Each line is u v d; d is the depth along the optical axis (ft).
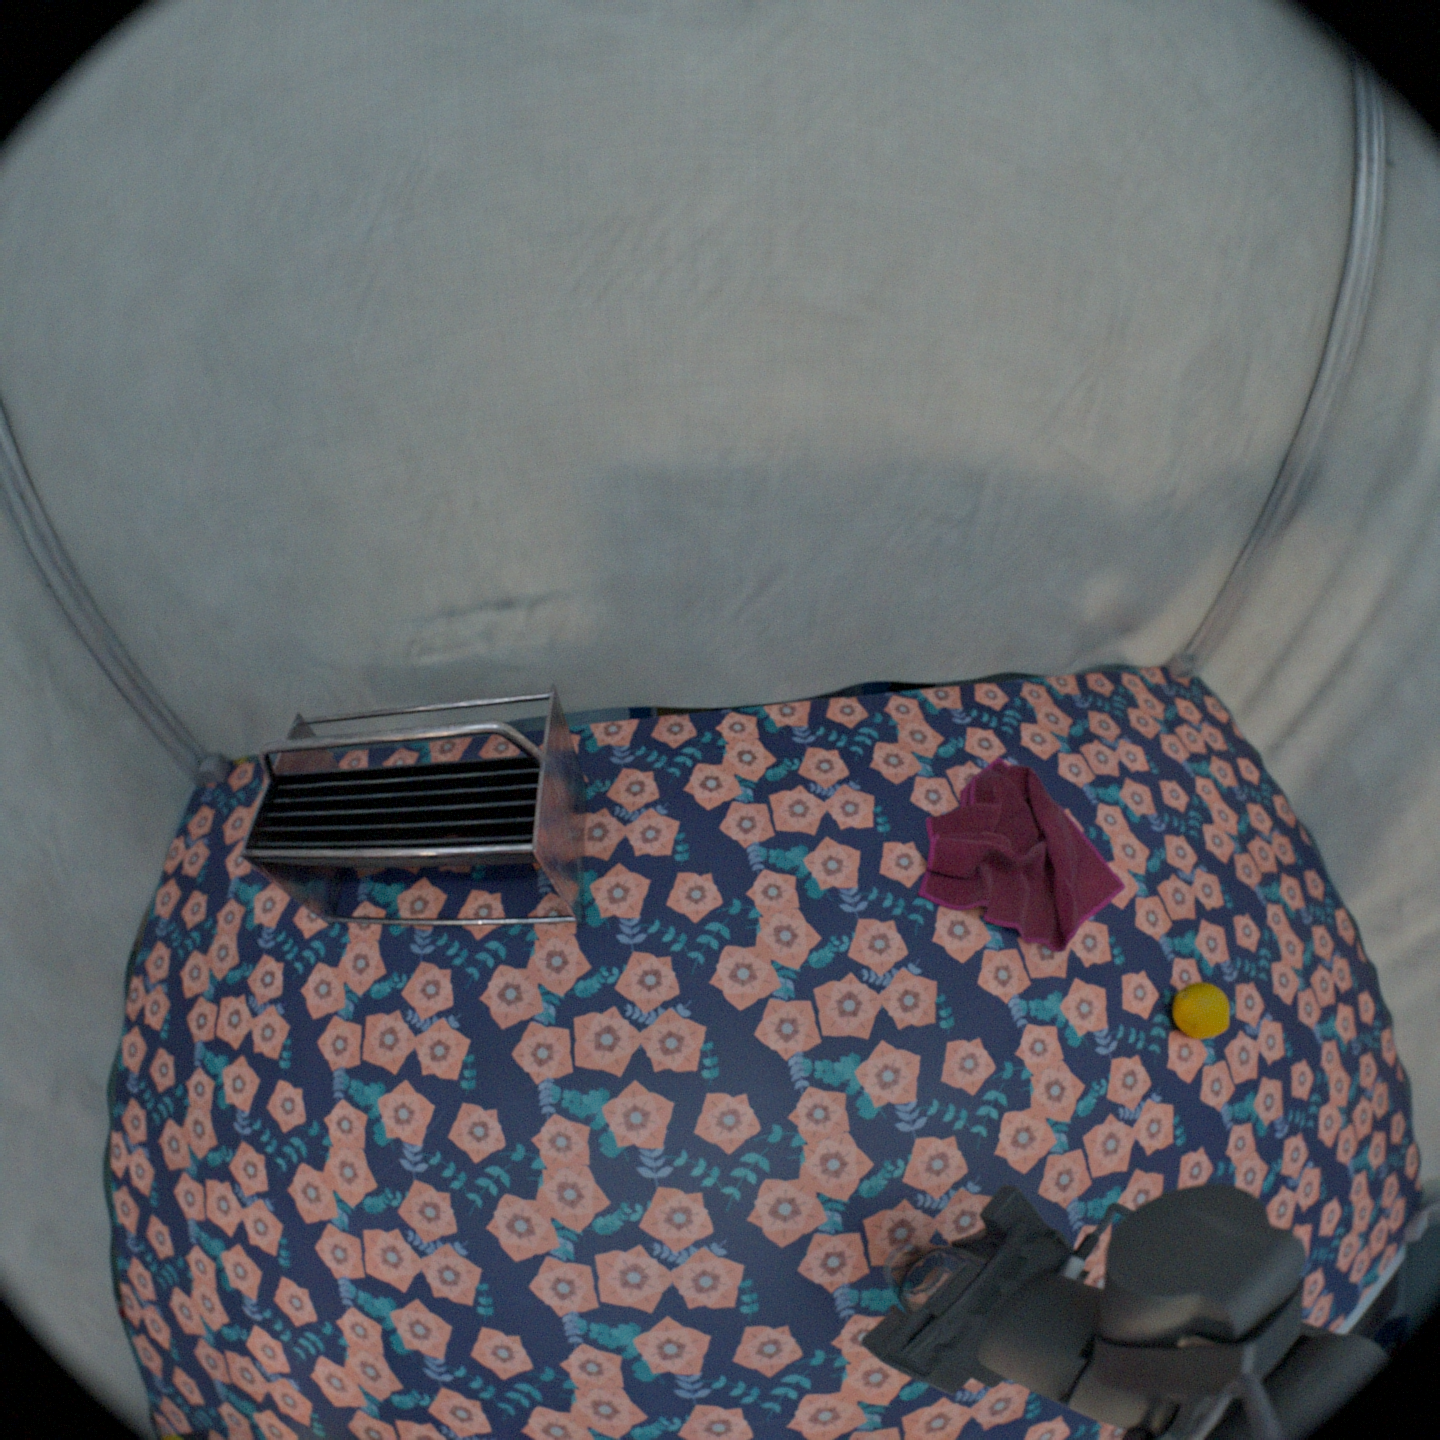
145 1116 0.726
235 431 0.888
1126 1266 0.252
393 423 1.012
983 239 0.851
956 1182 0.892
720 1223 0.863
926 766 1.711
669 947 1.323
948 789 1.649
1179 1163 0.788
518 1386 0.518
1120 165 0.609
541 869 1.464
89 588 0.955
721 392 1.100
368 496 1.116
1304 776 1.454
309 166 0.484
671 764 1.719
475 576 1.392
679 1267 0.787
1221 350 0.963
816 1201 0.893
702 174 0.720
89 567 0.914
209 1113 0.823
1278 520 1.352
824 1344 0.640
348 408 0.940
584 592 1.509
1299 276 0.675
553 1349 0.610
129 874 1.146
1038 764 1.710
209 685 1.422
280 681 1.480
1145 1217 0.307
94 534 0.863
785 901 1.411
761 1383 0.571
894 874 1.457
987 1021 1.159
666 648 1.685
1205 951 1.193
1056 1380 0.231
